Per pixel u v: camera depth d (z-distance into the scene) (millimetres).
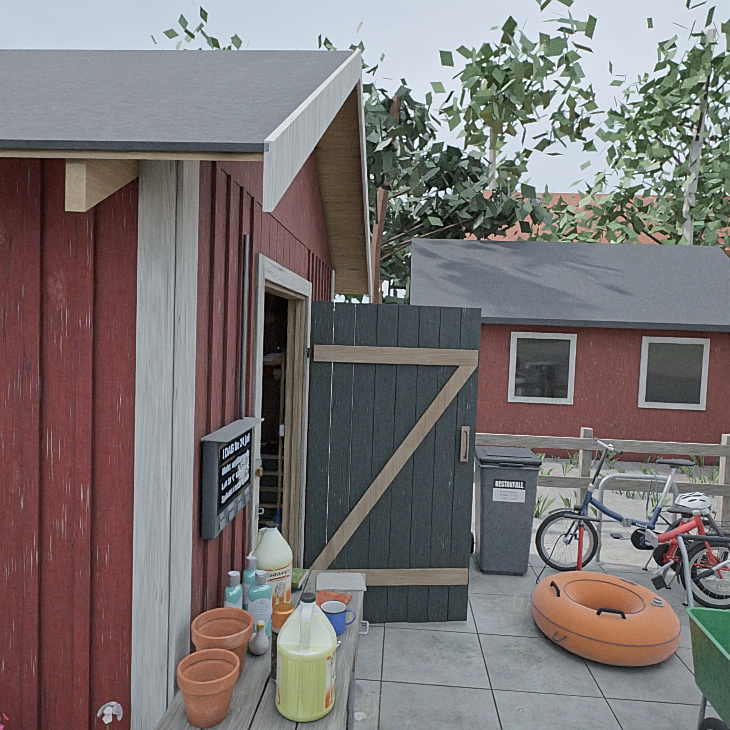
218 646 1489
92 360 1502
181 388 1495
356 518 3455
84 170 1217
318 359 3375
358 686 2920
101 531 1538
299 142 1424
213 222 1742
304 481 3522
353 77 2654
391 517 3499
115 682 1557
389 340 3435
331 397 3419
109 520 1535
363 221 4098
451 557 3556
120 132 1249
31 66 2375
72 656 1562
